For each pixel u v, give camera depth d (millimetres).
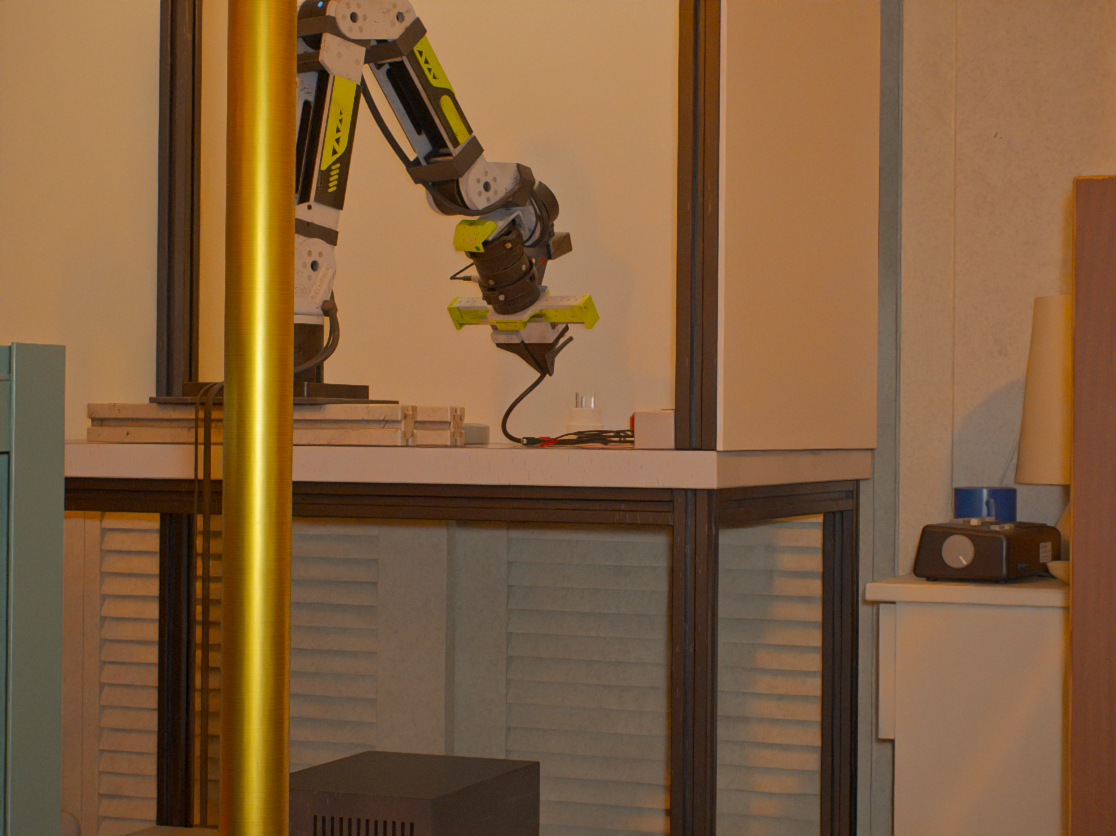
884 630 2369
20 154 2682
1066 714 2296
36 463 911
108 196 2857
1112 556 1697
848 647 2634
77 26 2791
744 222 2170
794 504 2404
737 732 2917
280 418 739
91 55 2820
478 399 2847
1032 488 2708
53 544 922
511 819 2593
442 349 2865
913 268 2754
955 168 2743
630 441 2423
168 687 2953
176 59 2967
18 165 2678
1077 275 1709
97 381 2837
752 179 2194
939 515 2739
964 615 2336
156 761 3202
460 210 2531
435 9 2873
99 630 3228
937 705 2345
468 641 3054
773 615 2899
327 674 3109
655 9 2771
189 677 2961
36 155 2712
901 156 2761
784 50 2295
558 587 3027
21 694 903
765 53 2232
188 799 2960
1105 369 1700
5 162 2654
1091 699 1702
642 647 2973
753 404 2201
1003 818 2319
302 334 2338
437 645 3028
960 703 2336
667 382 2761
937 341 2742
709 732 2132
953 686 2339
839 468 2534
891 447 2839
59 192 2757
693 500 2138
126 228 2896
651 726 2962
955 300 2745
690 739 2137
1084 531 1705
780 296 2287
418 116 2541
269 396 737
